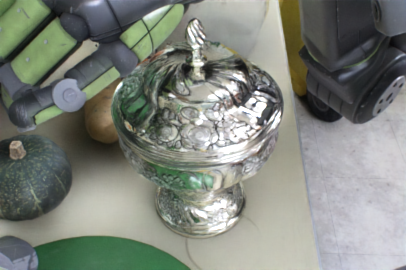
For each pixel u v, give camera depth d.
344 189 1.546
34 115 0.221
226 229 0.345
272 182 0.384
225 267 0.326
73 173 0.393
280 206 0.365
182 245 0.340
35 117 0.221
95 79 0.232
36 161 0.339
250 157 0.274
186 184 0.273
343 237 1.408
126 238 0.323
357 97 0.471
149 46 0.242
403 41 0.467
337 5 0.338
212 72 0.267
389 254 1.364
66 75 0.230
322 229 1.430
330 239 1.403
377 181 1.571
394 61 0.465
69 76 0.229
